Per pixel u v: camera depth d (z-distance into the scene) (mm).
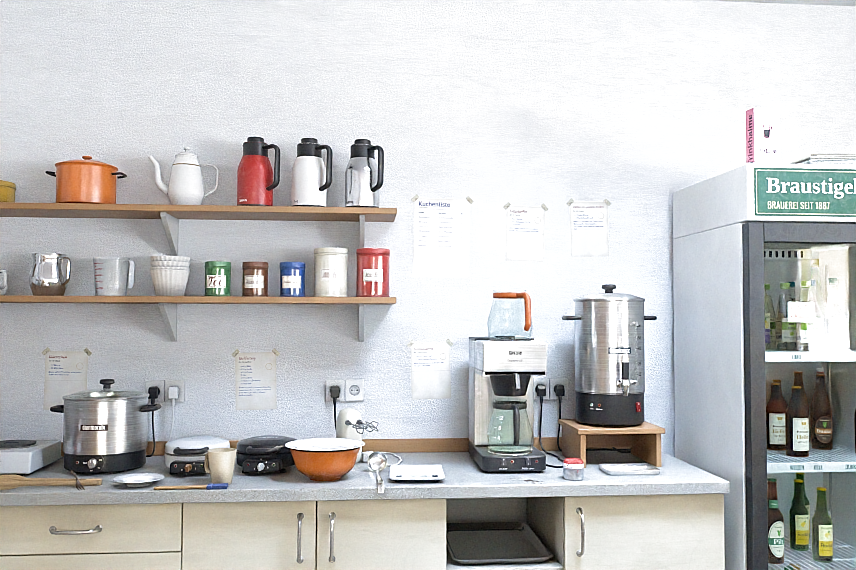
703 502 2509
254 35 3027
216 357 2967
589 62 3137
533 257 3085
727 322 2619
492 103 3097
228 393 2965
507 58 3109
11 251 2919
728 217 2617
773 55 3204
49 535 2335
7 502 2293
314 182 2840
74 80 2963
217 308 2974
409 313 3036
